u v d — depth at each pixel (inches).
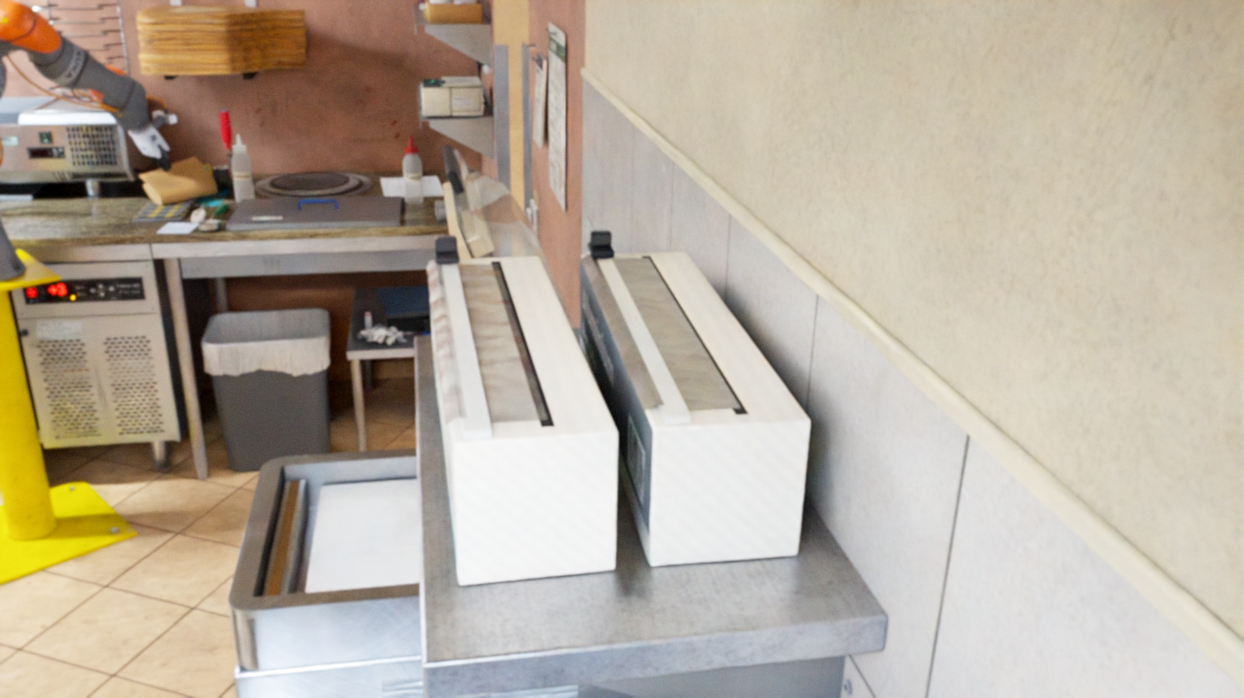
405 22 155.75
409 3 154.87
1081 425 16.31
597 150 58.09
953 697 20.63
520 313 30.16
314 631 44.93
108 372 135.23
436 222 136.81
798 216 28.05
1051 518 17.03
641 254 35.68
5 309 119.04
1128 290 15.05
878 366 23.27
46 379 136.02
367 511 53.88
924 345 21.32
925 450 21.26
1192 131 13.65
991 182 18.51
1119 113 15.05
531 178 93.41
